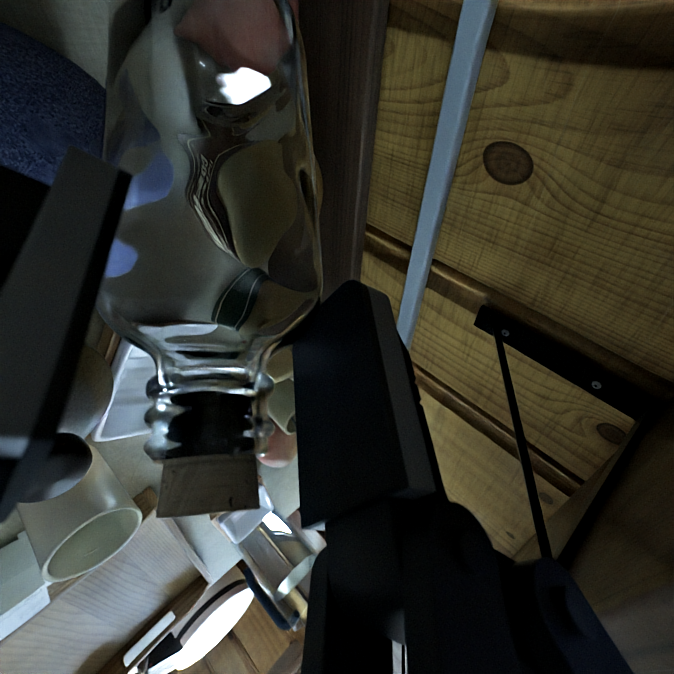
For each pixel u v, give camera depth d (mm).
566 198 295
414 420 60
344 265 475
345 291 74
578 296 322
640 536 163
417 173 373
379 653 59
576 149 277
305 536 1309
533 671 56
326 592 59
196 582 794
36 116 212
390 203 412
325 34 349
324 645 55
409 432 58
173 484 60
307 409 73
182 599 776
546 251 323
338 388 68
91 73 285
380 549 53
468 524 54
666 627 132
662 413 293
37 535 374
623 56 247
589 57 255
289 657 2095
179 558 709
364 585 54
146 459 528
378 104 369
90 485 397
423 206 369
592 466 389
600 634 59
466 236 368
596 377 337
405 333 467
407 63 332
